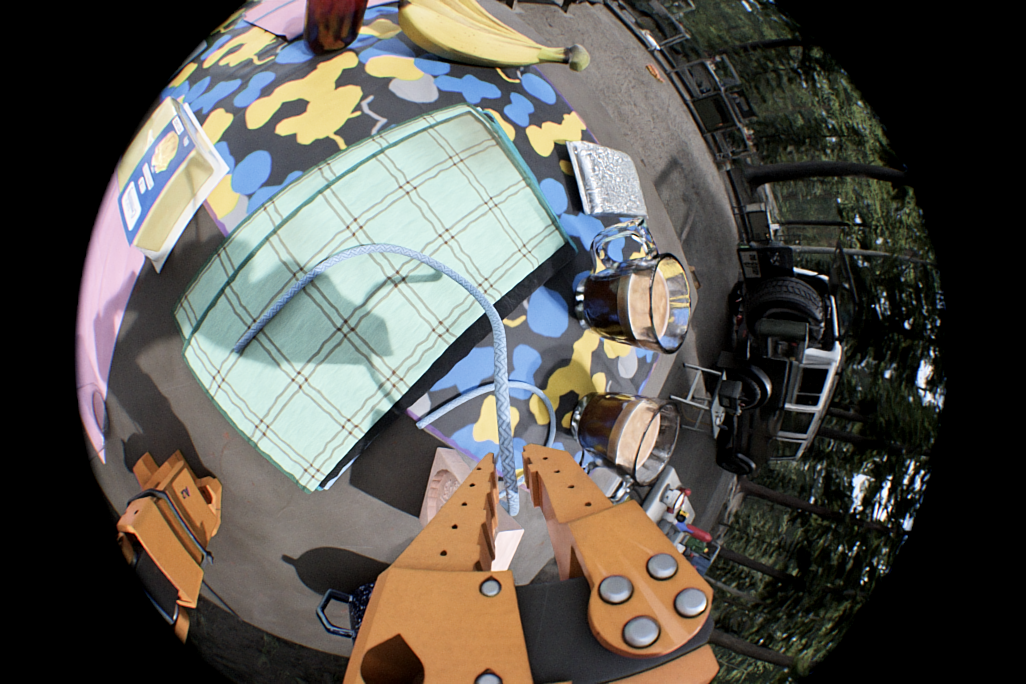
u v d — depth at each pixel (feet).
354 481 0.527
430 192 0.512
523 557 0.854
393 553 0.587
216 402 0.314
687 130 8.078
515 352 0.716
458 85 0.508
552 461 0.298
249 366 0.360
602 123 0.810
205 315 0.288
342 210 0.422
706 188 8.948
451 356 0.583
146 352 0.183
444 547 0.179
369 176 0.436
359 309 0.475
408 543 0.610
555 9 3.635
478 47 0.409
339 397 0.472
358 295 0.470
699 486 12.689
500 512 0.416
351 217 0.436
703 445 11.188
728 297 10.945
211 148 0.193
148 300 0.176
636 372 1.035
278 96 0.260
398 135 0.457
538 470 0.283
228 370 0.331
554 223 0.690
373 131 0.436
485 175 0.568
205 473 0.297
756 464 11.303
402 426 0.582
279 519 0.414
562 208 0.741
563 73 0.682
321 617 0.314
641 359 1.044
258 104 0.234
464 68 0.499
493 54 0.447
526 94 0.619
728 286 10.898
